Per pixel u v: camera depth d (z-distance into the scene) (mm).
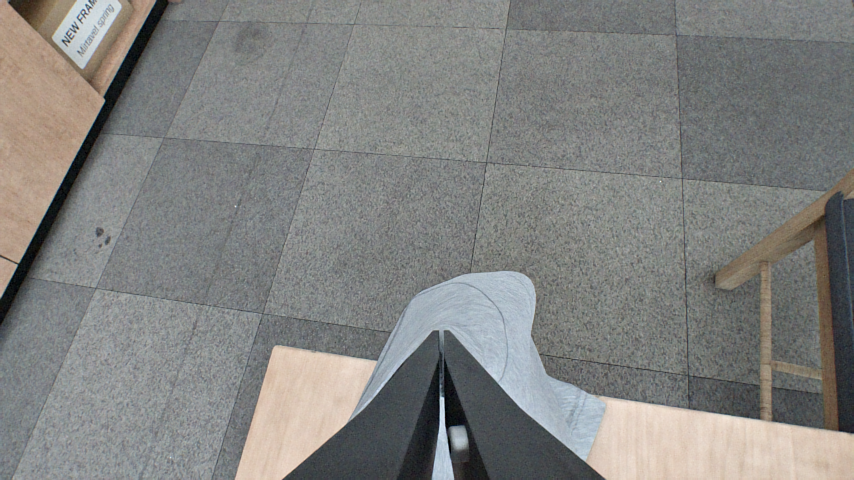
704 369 1082
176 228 1410
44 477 1162
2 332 1340
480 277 225
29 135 1302
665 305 1150
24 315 1354
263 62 1642
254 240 1361
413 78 1531
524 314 225
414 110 1479
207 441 1151
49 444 1194
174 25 1778
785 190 1230
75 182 1529
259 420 411
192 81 1647
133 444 1169
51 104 1353
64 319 1333
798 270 1145
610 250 1223
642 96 1399
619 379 1096
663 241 1215
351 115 1501
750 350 1086
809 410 1023
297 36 1673
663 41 1472
